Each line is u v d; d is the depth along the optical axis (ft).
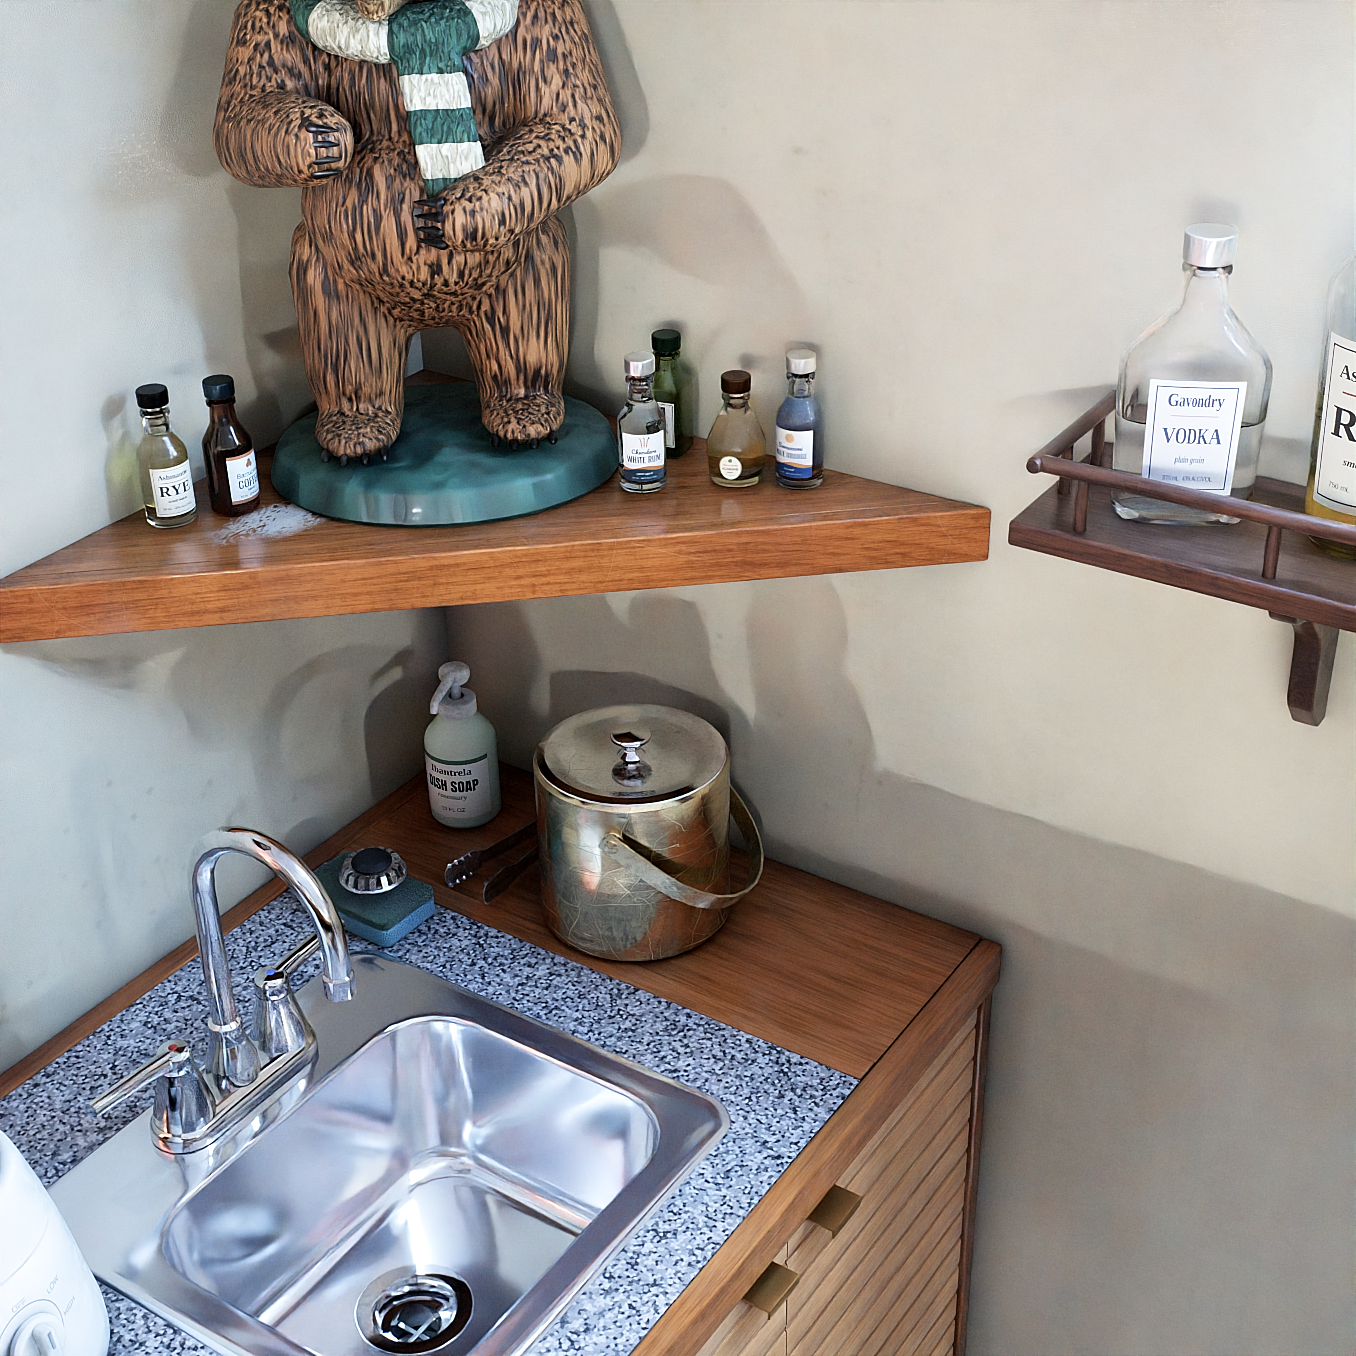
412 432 5.080
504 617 6.039
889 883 5.630
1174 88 4.183
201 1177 4.756
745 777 5.765
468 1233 5.221
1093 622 4.871
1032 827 5.256
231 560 4.722
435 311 4.831
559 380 5.047
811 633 5.389
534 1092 5.174
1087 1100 5.570
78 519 4.825
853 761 5.506
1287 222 4.173
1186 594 4.693
